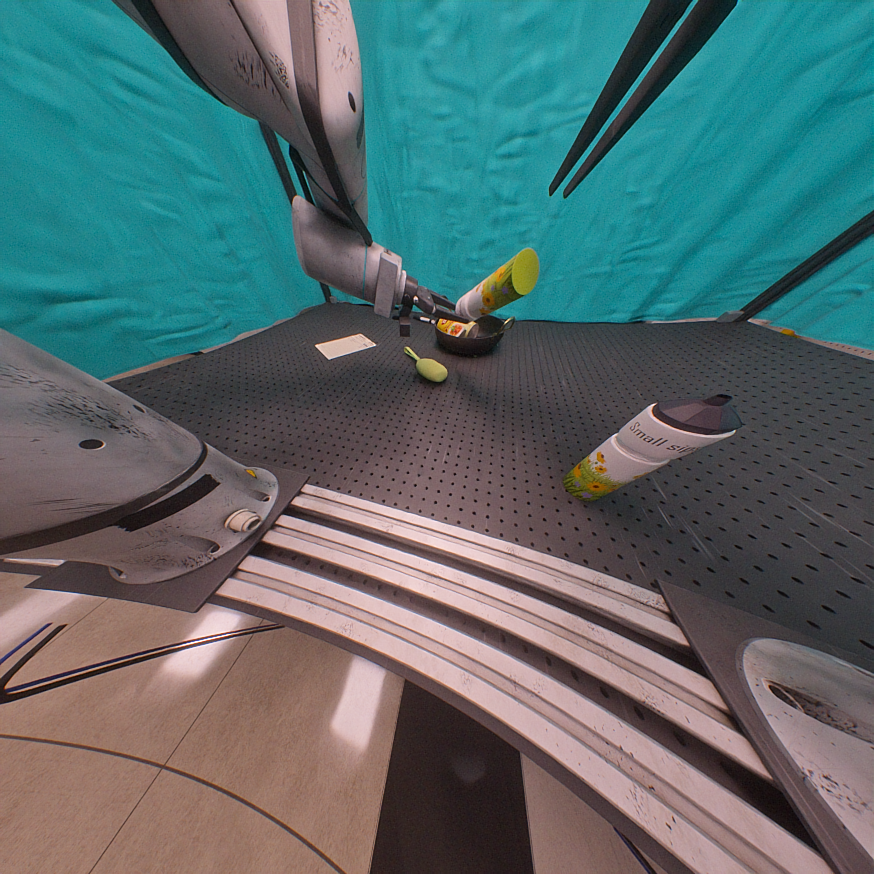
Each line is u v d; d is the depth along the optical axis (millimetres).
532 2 652
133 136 651
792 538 368
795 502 406
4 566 344
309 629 273
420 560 285
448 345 758
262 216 905
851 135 703
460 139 769
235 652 793
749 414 550
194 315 737
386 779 648
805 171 733
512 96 710
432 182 832
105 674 803
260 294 910
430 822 623
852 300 743
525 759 669
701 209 771
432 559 321
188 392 603
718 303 908
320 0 254
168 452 224
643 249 830
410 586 266
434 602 287
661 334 868
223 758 685
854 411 550
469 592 268
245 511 291
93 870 643
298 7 249
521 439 494
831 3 632
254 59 265
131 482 207
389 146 815
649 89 279
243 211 827
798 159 730
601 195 775
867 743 203
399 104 763
